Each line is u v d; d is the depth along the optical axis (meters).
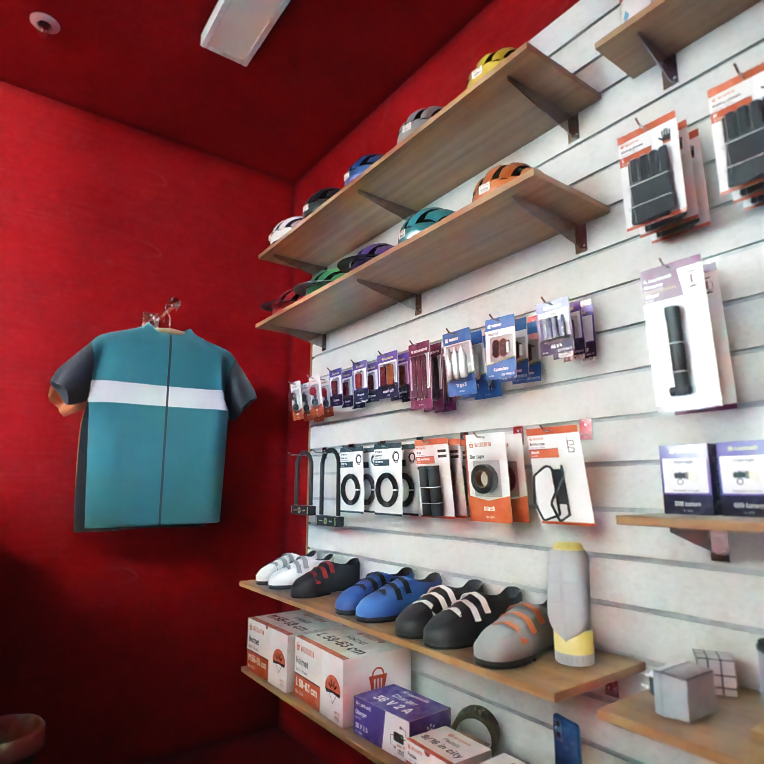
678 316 0.983
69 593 1.941
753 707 0.875
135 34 1.835
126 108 2.195
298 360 2.510
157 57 1.934
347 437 2.077
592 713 1.183
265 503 2.414
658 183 1.043
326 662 1.578
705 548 0.984
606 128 1.316
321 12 1.750
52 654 1.887
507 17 1.645
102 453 1.782
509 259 1.513
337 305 1.932
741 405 1.023
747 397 1.007
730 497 0.937
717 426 1.043
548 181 1.146
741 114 0.933
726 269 1.059
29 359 1.972
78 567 1.968
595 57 1.355
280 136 2.371
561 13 1.479
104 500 1.762
